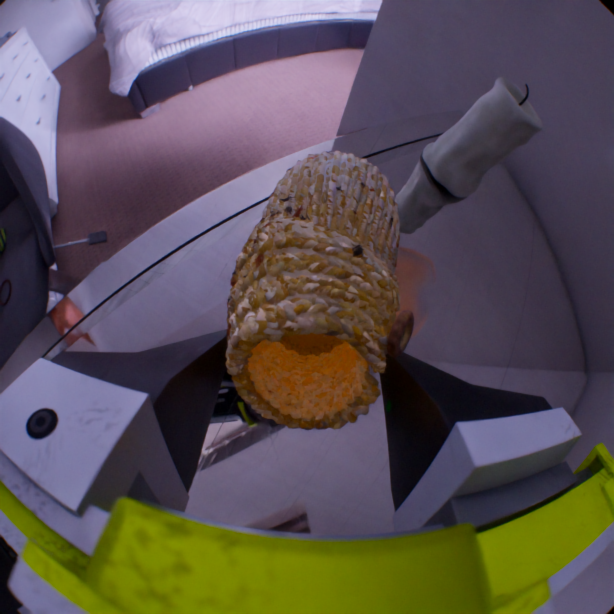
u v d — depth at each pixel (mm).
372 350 73
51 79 770
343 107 1134
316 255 74
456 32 150
